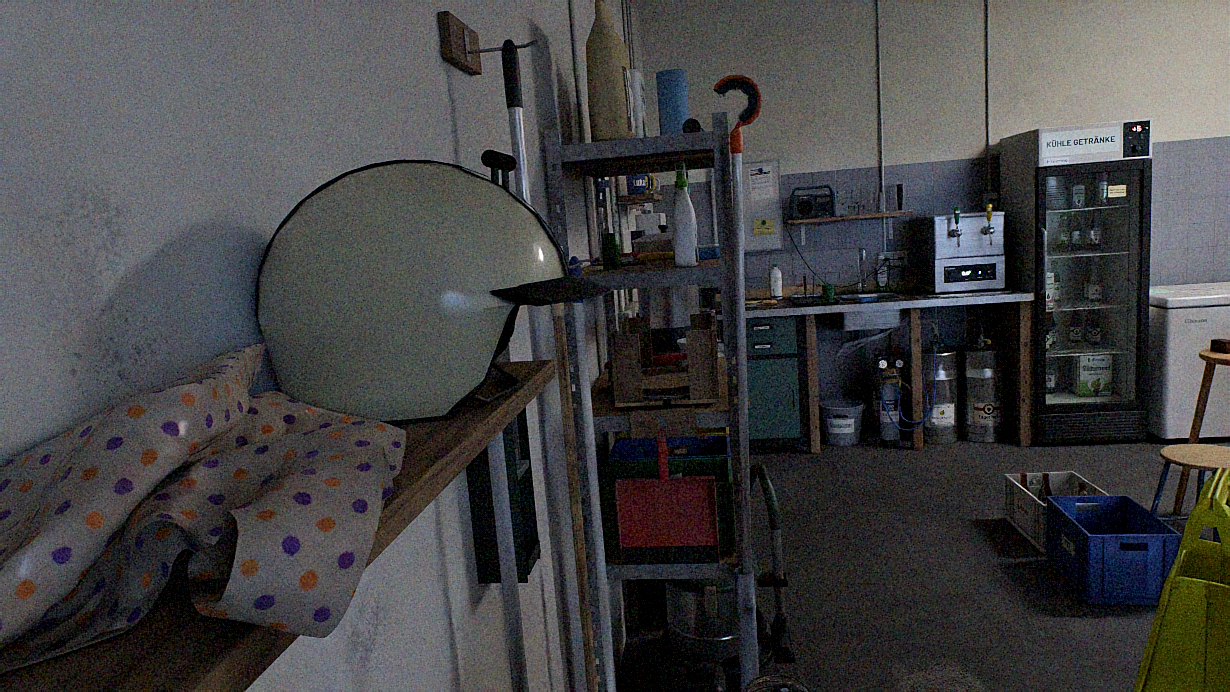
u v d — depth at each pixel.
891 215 4.933
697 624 2.432
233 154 0.676
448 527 1.138
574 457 1.650
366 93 0.948
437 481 0.497
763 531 3.728
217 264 0.646
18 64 0.469
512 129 1.300
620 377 2.018
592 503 1.912
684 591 2.433
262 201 0.716
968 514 3.733
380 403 0.612
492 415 0.624
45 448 0.390
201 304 0.623
